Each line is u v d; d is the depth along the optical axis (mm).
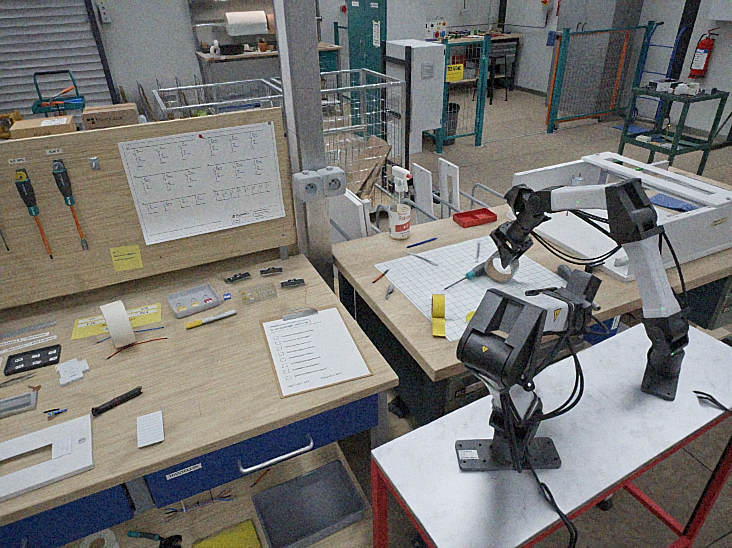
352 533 1548
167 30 6428
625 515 1808
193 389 1170
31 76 6015
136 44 6356
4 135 5795
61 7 5839
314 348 1281
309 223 1636
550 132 6026
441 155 5442
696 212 1557
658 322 1142
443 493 941
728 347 1276
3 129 5879
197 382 1190
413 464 999
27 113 6166
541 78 7774
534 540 884
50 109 4244
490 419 979
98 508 993
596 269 1624
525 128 6278
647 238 1131
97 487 964
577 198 1243
